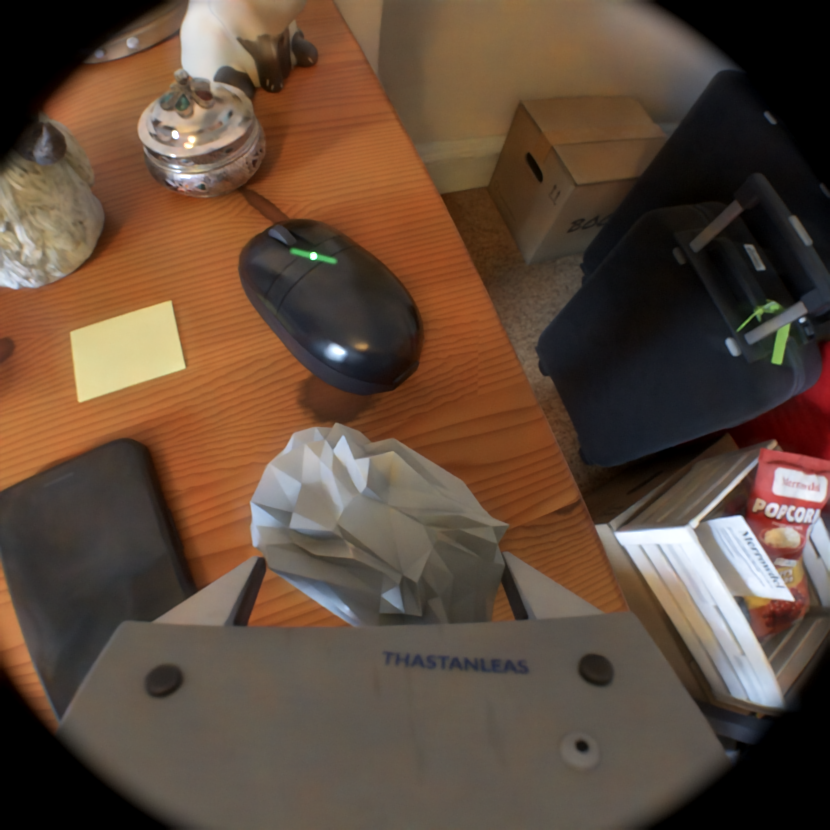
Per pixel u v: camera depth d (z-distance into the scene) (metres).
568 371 0.894
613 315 0.716
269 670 0.069
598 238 1.001
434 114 0.956
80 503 0.153
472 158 1.108
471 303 0.214
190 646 0.073
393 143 0.243
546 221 1.017
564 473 0.193
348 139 0.240
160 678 0.064
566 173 0.892
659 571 0.576
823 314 0.677
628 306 0.676
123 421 0.175
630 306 0.672
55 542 0.147
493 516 0.183
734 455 0.599
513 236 1.177
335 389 0.191
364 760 0.055
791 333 0.521
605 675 0.067
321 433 0.142
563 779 0.052
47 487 0.153
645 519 0.611
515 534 0.181
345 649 0.074
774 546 0.503
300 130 0.238
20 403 0.171
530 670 0.070
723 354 0.535
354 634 0.078
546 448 0.195
